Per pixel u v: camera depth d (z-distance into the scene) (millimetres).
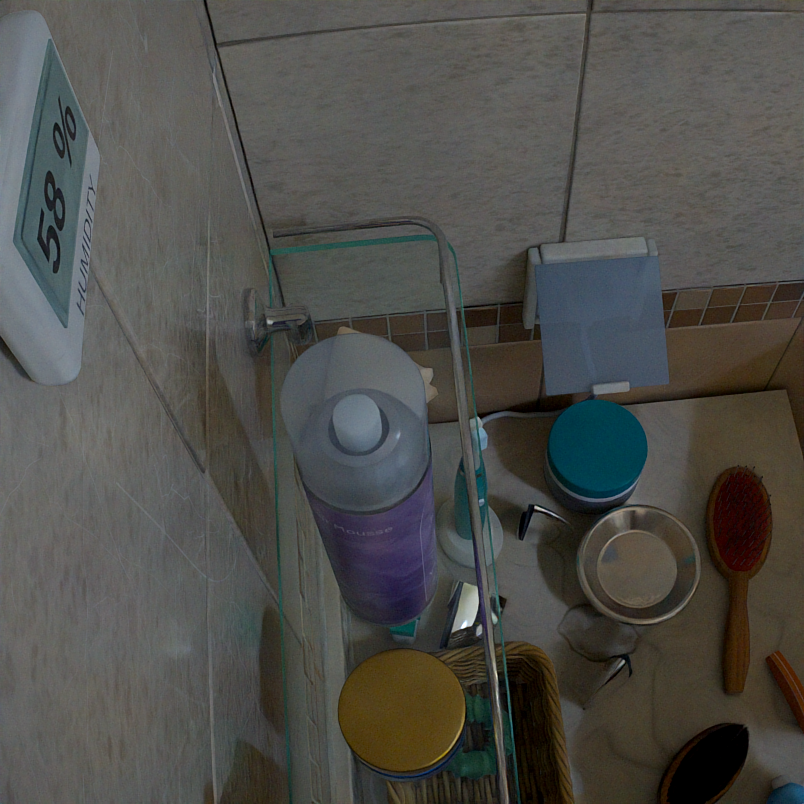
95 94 338
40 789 229
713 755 881
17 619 233
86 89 327
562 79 659
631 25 616
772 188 773
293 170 724
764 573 989
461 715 504
